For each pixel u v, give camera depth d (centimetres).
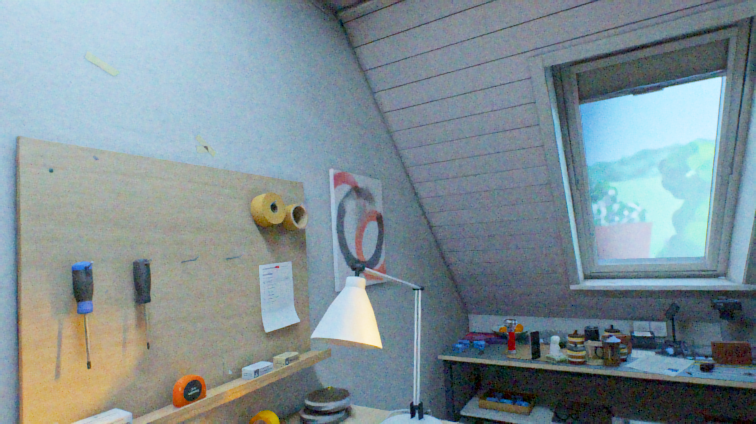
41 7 85.2
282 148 145.5
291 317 137.4
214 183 115.7
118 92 97.5
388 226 209.9
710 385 181.4
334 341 102.8
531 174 208.2
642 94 187.3
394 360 205.4
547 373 214.6
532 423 229.4
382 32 182.5
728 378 177.1
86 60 92.0
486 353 237.1
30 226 78.5
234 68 129.0
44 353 79.0
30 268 78.0
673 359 206.8
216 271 114.2
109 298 89.8
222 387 110.7
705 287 219.2
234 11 130.6
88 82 92.0
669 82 183.2
